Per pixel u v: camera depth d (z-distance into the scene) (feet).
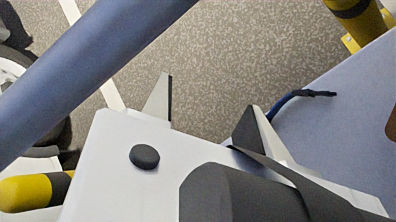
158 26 0.829
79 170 0.241
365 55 1.420
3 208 4.071
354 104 1.429
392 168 1.363
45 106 0.925
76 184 0.231
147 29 0.826
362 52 1.425
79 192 0.223
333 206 0.207
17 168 6.453
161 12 0.802
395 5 5.476
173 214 0.239
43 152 6.942
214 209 0.188
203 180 0.217
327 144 1.466
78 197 0.220
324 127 1.474
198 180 0.225
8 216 5.885
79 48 0.852
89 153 0.253
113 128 0.281
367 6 3.753
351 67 1.440
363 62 1.422
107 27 0.820
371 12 3.954
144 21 0.808
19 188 4.063
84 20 0.849
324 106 1.477
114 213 0.222
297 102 1.525
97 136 0.267
